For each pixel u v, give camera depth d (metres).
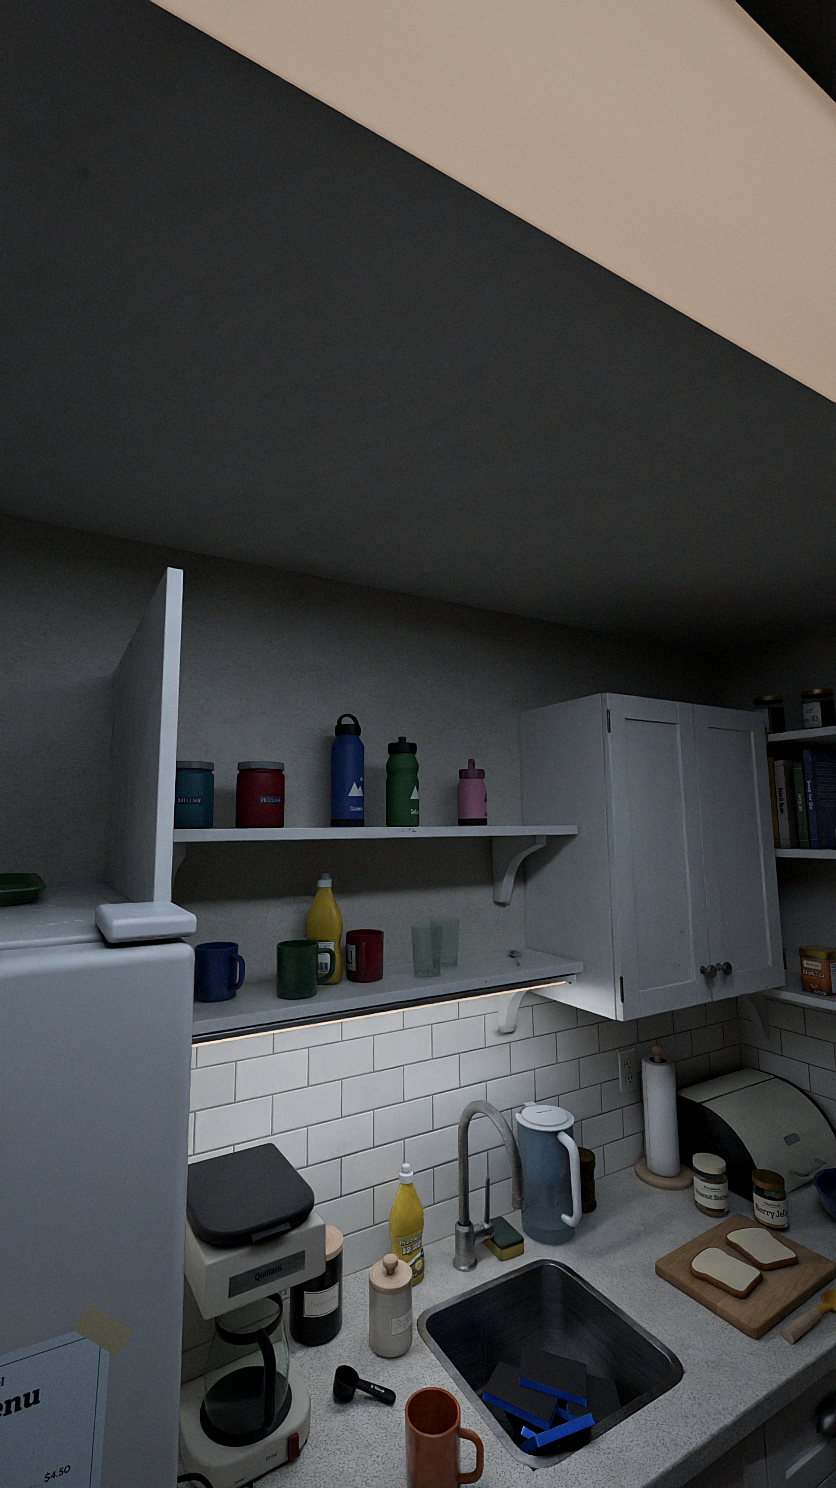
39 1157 0.501
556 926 1.609
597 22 0.421
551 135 0.487
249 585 1.441
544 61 0.440
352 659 1.549
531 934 1.688
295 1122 1.346
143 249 0.660
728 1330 1.208
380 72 0.448
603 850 1.491
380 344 0.793
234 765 1.378
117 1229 0.521
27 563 1.226
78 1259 0.505
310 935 1.340
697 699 2.187
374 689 1.569
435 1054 1.527
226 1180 1.099
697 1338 1.190
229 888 1.343
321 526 1.274
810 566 1.494
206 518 1.237
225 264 0.679
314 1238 1.016
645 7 0.415
